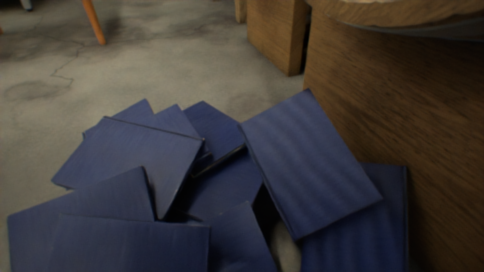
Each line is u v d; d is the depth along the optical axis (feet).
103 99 2.632
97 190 1.134
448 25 0.525
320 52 1.651
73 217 1.076
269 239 1.414
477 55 0.853
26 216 1.142
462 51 0.891
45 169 1.892
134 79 2.950
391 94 1.208
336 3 0.756
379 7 0.622
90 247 1.036
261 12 3.122
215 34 4.031
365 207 1.196
